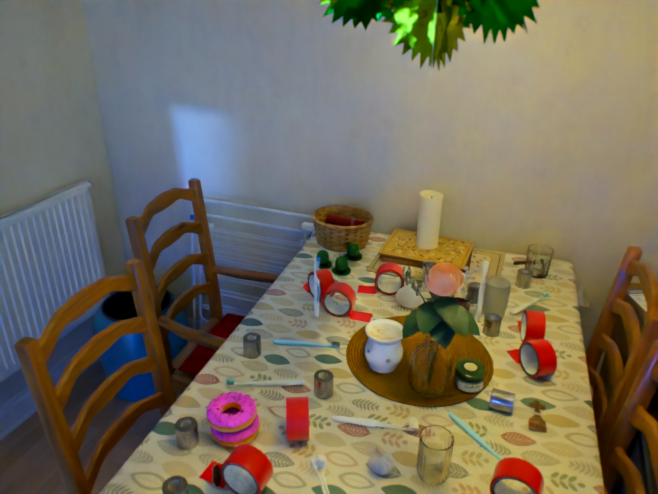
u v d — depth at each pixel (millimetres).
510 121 1855
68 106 2276
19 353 1121
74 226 2312
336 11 879
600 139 1780
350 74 1983
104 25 2261
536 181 1905
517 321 1604
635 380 1202
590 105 1751
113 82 2360
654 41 1623
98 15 2252
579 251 1950
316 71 2023
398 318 1605
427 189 2056
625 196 1823
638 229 1851
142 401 1516
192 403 1287
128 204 2612
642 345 1248
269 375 1382
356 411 1273
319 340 1514
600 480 1109
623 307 1512
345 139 2091
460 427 1232
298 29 1983
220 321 2132
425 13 885
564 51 1715
